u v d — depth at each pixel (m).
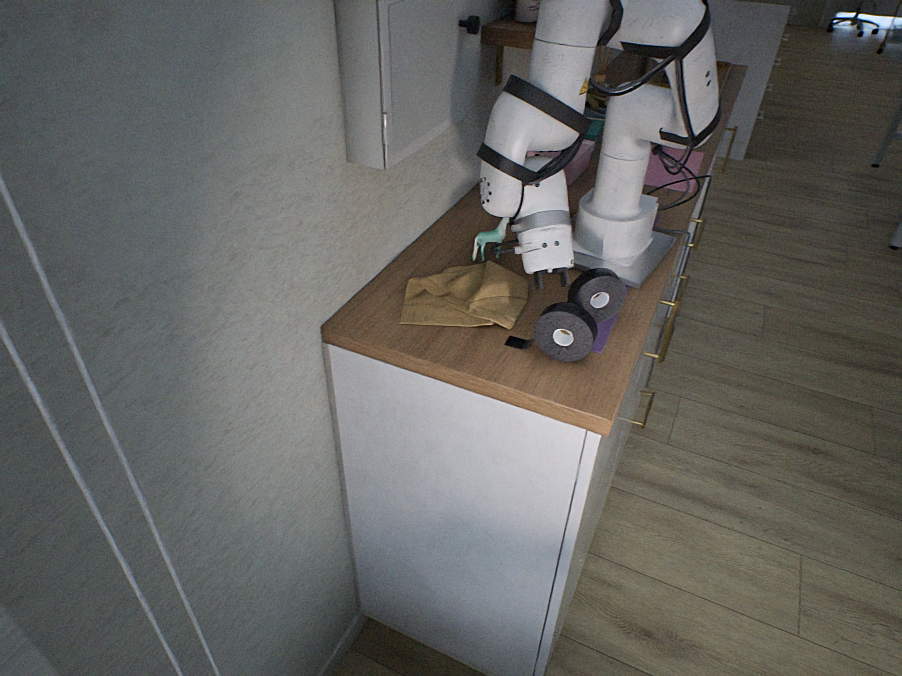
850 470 1.920
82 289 0.567
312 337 0.944
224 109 0.660
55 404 0.574
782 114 4.664
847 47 6.444
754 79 3.651
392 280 1.057
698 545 1.699
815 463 1.940
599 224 1.069
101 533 0.669
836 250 3.022
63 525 0.621
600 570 1.633
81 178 0.536
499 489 0.975
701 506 1.802
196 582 0.850
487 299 0.987
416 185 1.119
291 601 1.129
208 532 0.843
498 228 1.092
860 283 2.786
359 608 1.437
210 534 0.848
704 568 1.644
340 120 0.854
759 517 1.776
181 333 0.694
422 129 0.930
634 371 1.158
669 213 1.280
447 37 0.921
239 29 0.648
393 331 0.944
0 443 0.536
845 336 2.469
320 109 0.808
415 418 0.970
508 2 1.264
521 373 0.872
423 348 0.912
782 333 2.477
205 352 0.738
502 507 0.997
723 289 2.726
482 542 1.075
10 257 0.500
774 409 2.130
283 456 0.964
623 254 1.095
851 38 6.787
